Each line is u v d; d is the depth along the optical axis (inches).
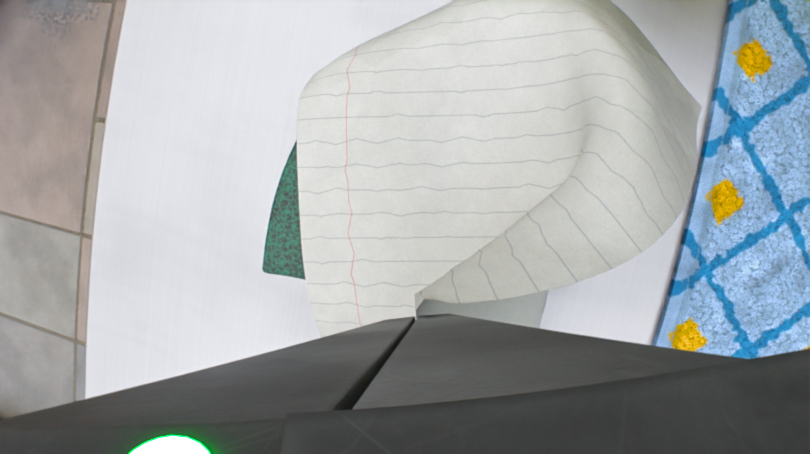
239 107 7.85
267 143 7.86
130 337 8.64
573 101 5.68
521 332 2.01
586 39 5.37
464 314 5.48
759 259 6.90
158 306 8.47
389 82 6.44
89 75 46.03
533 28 5.84
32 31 46.40
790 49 6.47
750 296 6.98
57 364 50.75
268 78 7.73
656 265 7.29
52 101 46.96
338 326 7.10
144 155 8.17
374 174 6.51
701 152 6.99
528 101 6.16
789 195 6.73
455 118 6.36
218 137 7.95
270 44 7.66
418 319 3.85
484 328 2.40
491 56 6.17
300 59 7.63
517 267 4.47
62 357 50.52
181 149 8.07
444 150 6.41
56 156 47.61
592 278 7.44
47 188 48.20
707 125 6.91
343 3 7.44
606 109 4.91
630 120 4.72
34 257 49.50
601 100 5.02
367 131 6.47
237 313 8.27
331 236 6.68
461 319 3.35
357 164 6.52
